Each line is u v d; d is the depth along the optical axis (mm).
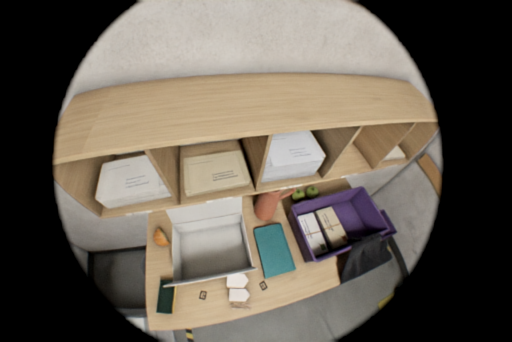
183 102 366
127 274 1387
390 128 533
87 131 296
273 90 422
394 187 1626
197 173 523
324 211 966
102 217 450
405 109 444
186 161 548
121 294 1272
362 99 442
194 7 322
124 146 280
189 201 504
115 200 443
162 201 496
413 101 491
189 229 845
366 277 1509
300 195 984
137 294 1300
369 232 919
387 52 495
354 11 378
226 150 635
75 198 356
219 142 657
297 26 398
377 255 819
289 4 353
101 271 1355
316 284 766
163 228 876
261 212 881
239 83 431
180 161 589
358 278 1505
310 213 962
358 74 553
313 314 1317
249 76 459
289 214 910
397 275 1500
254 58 446
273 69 483
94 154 273
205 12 335
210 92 396
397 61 529
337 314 1311
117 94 375
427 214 1265
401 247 1557
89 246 1259
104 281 1306
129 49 350
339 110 394
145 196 470
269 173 525
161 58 389
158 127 313
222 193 528
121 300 1239
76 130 296
